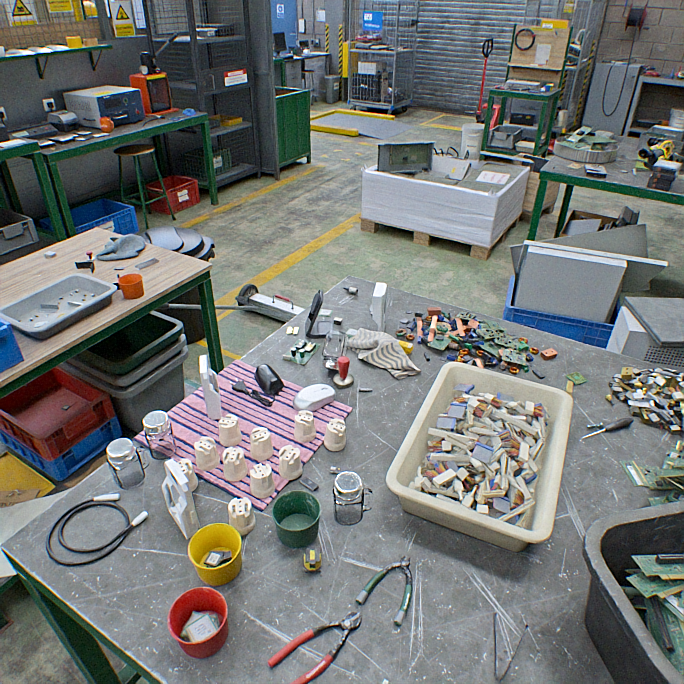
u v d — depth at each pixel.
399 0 7.106
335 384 1.269
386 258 3.888
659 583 0.700
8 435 1.962
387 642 0.773
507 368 1.337
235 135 5.340
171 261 1.965
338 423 1.085
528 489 0.972
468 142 6.033
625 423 1.149
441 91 8.371
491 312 3.265
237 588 0.841
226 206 4.762
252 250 3.982
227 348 2.916
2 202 3.756
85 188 4.362
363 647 0.767
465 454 1.007
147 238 2.730
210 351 2.155
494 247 4.077
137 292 1.721
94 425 1.975
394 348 1.347
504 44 7.563
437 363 1.352
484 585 0.849
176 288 1.843
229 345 2.940
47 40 3.789
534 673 0.736
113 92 3.865
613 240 2.771
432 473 0.953
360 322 1.511
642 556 0.727
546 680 0.728
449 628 0.791
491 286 3.547
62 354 1.520
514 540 0.872
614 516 0.754
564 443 1.001
